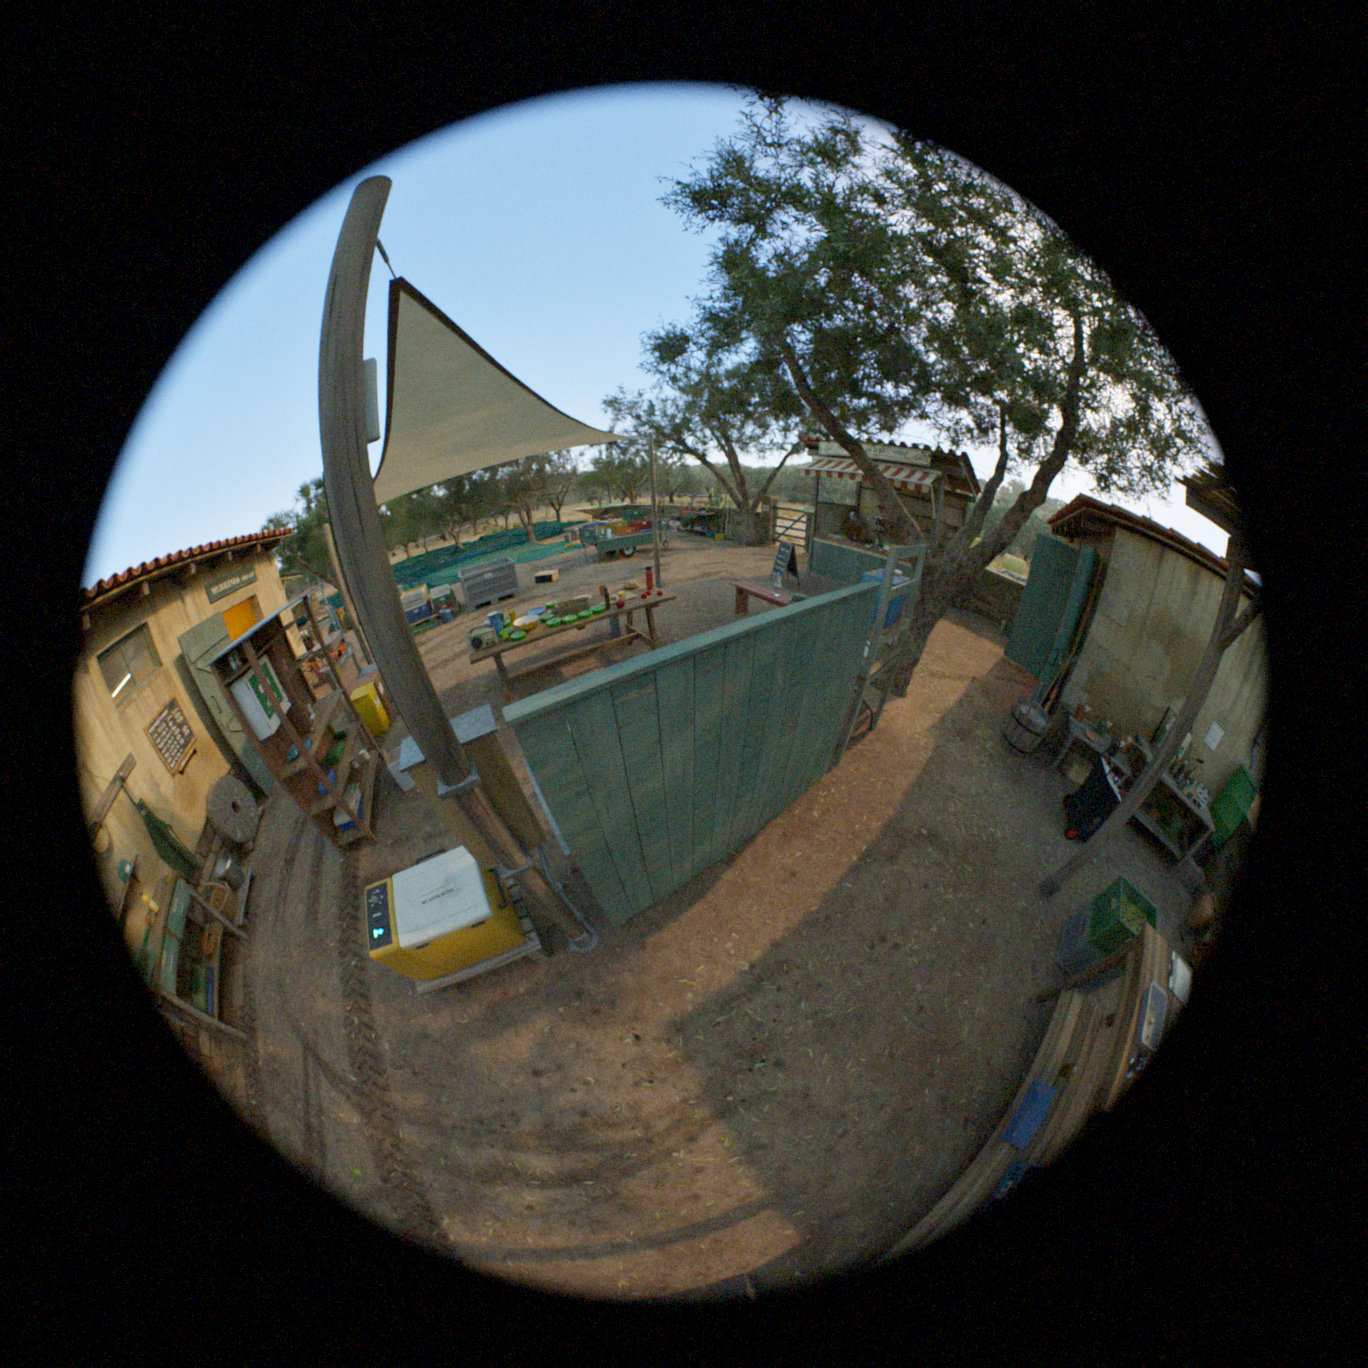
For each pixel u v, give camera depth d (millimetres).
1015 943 916
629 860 1204
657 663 830
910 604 2010
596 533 8229
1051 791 1675
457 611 5909
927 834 1737
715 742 1162
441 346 590
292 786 1254
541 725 724
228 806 1143
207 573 1103
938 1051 645
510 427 1825
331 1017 629
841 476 4605
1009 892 1196
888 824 1869
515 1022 1011
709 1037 1005
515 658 4063
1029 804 1663
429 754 591
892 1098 536
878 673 2056
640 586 3700
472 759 722
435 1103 506
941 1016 797
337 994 774
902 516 2223
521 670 3790
